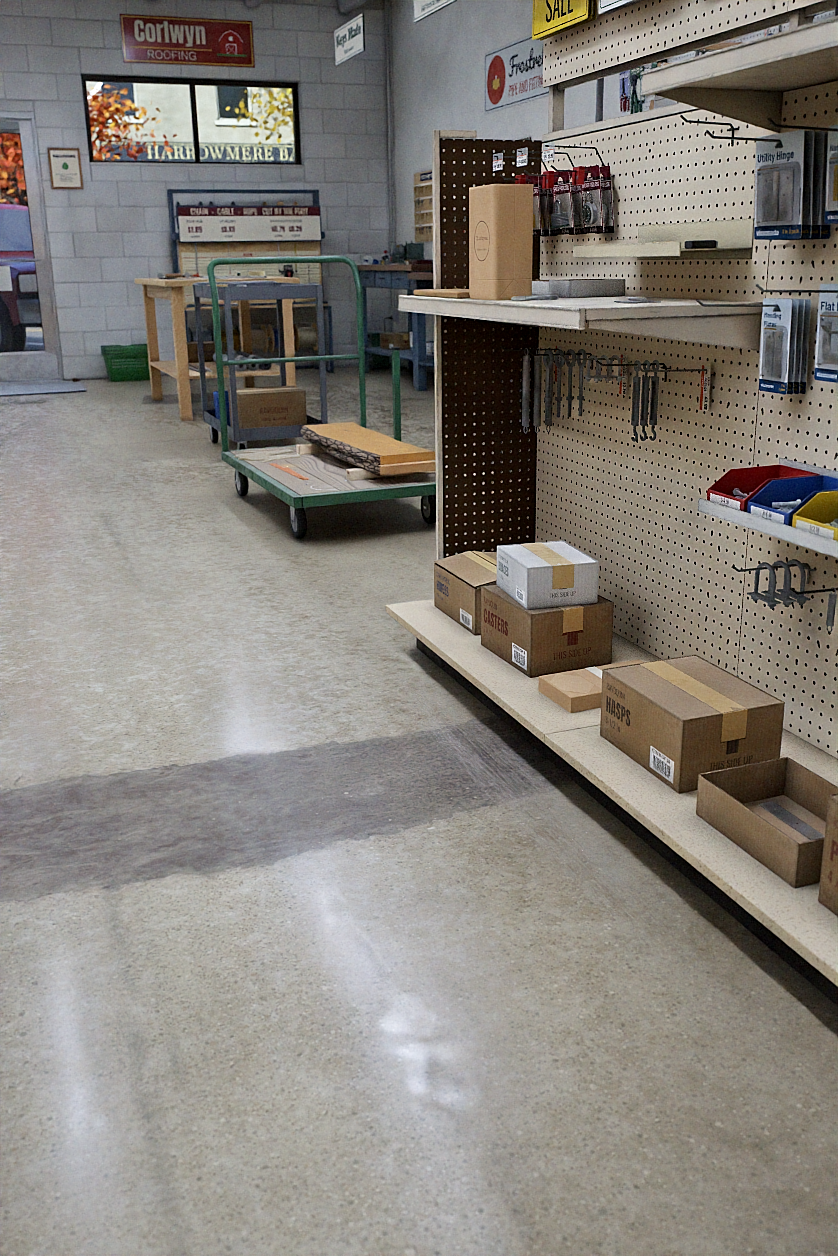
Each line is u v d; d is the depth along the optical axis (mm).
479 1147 1283
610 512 2595
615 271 2447
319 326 5517
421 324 8450
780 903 1535
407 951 1648
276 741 2375
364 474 4132
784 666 2073
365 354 9952
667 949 1642
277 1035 1474
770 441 2031
